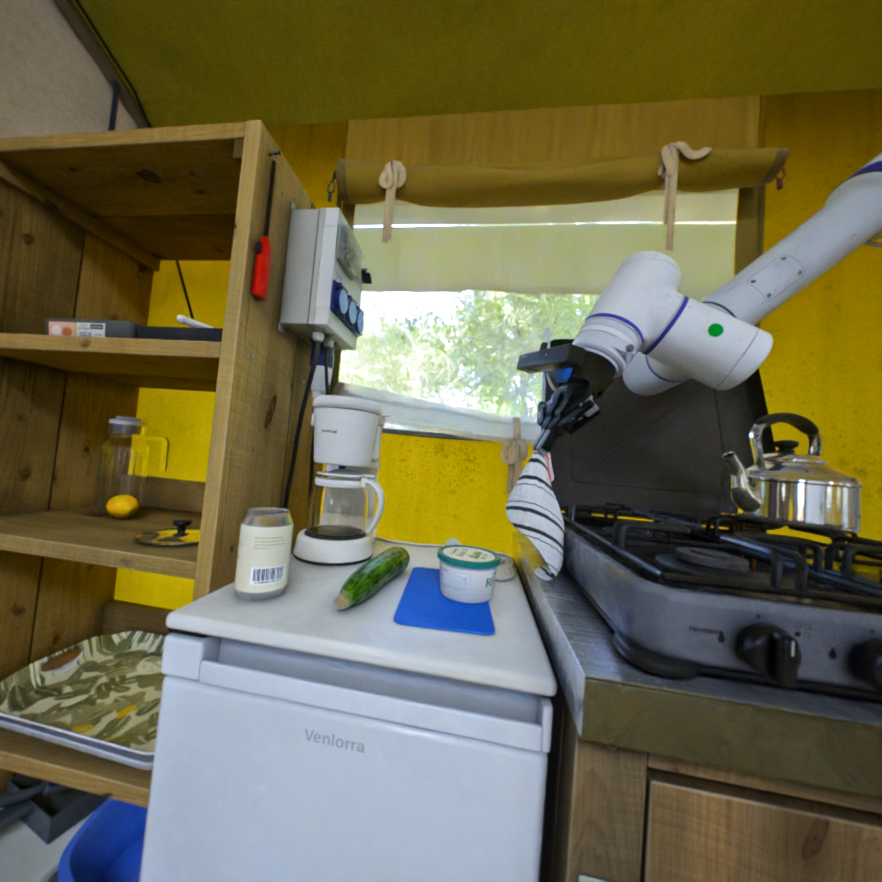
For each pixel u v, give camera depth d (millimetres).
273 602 449
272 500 741
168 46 988
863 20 789
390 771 349
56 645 904
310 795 360
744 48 849
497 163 998
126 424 903
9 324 764
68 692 768
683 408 840
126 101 1083
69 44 938
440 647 376
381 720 357
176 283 1146
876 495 831
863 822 273
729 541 359
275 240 681
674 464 799
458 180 925
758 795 289
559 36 871
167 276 1153
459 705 372
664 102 951
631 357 545
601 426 847
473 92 988
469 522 967
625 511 779
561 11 834
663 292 528
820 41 824
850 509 496
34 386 814
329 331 731
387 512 1002
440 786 342
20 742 645
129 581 1111
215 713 380
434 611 458
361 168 964
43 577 864
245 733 374
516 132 1006
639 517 750
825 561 396
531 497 527
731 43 844
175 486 1003
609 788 298
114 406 998
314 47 946
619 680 277
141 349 625
